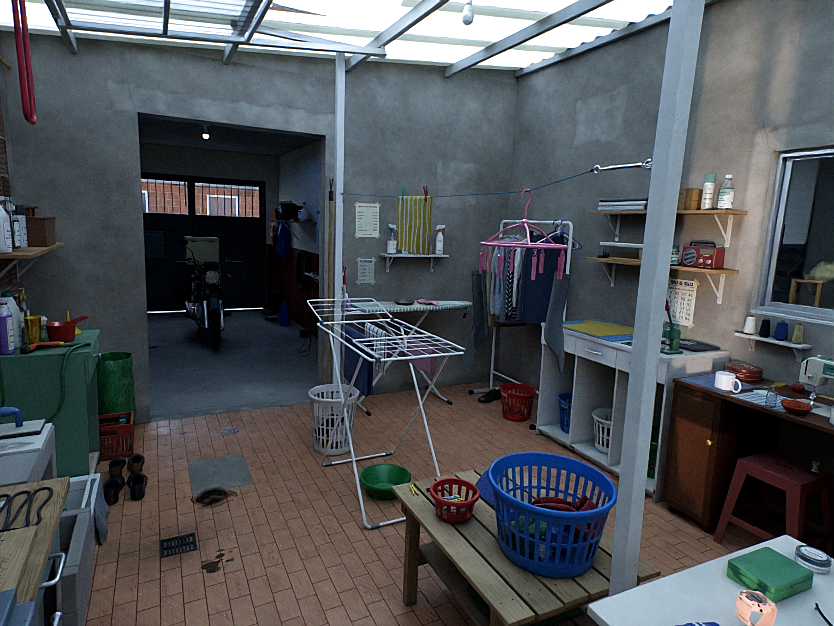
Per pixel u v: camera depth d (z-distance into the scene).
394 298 4.651
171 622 2.044
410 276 4.688
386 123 4.369
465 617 2.114
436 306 4.382
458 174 4.743
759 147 2.986
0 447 1.543
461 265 4.907
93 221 3.573
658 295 1.342
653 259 1.331
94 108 3.481
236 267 8.557
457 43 3.883
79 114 3.452
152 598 2.164
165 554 2.453
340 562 2.411
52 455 1.693
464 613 2.134
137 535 2.569
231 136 6.542
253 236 8.592
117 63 3.500
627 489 1.432
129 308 3.746
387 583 2.286
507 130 4.901
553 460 1.962
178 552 2.450
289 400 4.483
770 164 2.938
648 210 1.341
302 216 6.721
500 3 3.139
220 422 3.960
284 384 4.905
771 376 2.966
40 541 1.121
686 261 3.256
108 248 3.633
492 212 4.967
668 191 1.299
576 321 3.899
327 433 3.598
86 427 2.712
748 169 3.041
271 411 4.216
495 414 4.343
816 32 2.741
